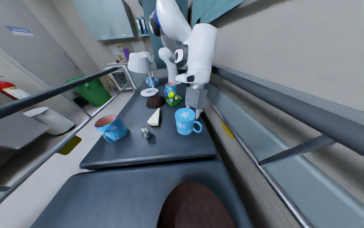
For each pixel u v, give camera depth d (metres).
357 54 0.134
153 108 0.612
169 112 0.560
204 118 0.913
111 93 2.715
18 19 1.313
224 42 0.447
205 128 0.430
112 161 0.337
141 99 0.744
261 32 0.266
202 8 0.579
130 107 0.651
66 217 0.226
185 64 0.298
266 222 0.322
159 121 0.498
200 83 0.290
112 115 0.414
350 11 0.135
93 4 1.608
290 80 0.213
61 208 0.241
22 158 1.118
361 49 0.130
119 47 2.336
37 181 0.889
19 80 1.267
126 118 0.546
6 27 1.207
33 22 1.458
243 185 0.426
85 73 2.234
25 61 1.333
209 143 0.362
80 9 1.639
